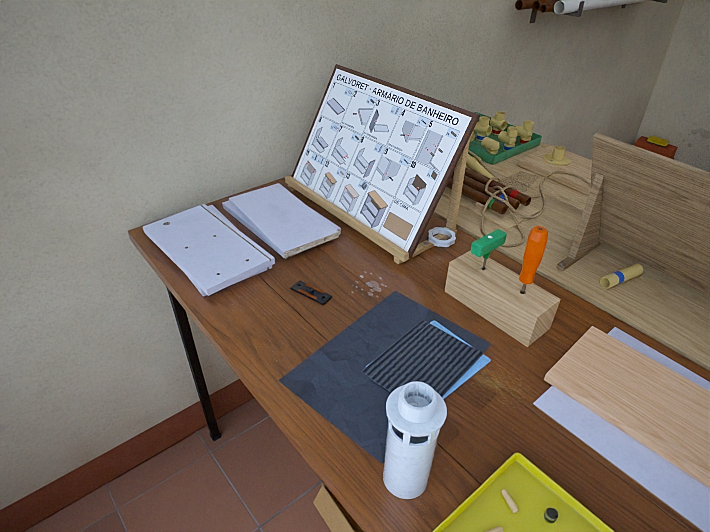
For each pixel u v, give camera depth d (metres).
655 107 2.774
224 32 1.017
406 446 0.532
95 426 1.296
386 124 1.050
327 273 0.968
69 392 1.191
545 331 0.841
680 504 0.594
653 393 0.717
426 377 0.754
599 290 0.940
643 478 0.623
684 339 0.834
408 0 1.293
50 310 1.059
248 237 1.065
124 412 1.340
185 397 1.470
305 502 1.394
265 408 0.730
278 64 1.137
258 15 1.047
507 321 0.829
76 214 0.998
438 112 0.963
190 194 1.152
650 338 0.835
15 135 0.857
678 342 0.828
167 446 1.521
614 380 0.737
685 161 2.758
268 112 1.183
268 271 0.970
